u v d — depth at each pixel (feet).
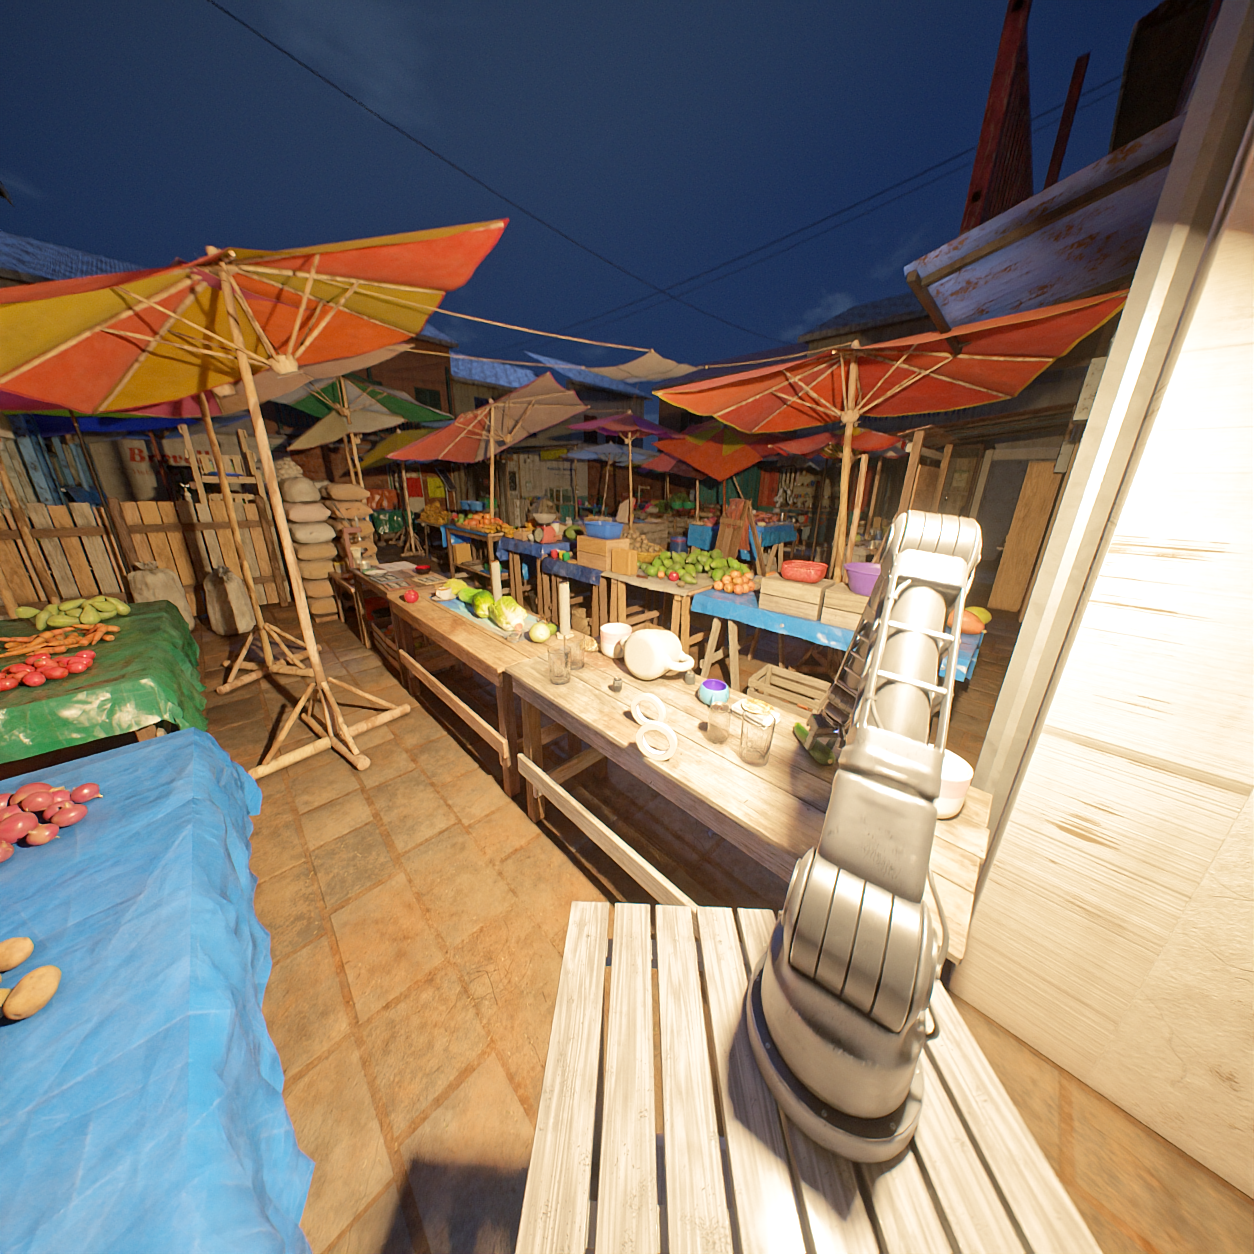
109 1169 1.736
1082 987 3.465
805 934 1.433
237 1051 2.358
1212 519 2.570
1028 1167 1.428
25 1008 2.171
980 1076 1.646
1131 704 2.960
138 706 5.910
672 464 27.763
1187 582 2.683
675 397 8.996
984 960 3.946
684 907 2.277
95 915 2.725
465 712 7.128
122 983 2.367
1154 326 2.696
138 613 8.711
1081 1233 1.303
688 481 57.861
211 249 6.123
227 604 12.695
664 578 11.063
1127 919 3.191
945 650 1.844
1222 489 2.524
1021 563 16.721
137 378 7.565
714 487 38.175
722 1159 2.813
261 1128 2.314
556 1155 1.434
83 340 5.818
